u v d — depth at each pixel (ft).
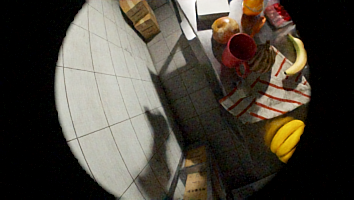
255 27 0.965
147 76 3.361
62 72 0.934
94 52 1.566
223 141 3.724
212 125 3.841
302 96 0.882
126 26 3.256
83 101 1.108
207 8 1.056
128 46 2.895
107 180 0.916
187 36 3.294
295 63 0.851
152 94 3.165
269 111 0.964
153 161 1.848
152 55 4.476
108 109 1.456
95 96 1.318
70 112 0.896
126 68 2.386
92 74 1.394
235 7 1.089
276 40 0.979
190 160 2.876
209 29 1.151
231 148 3.643
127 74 2.333
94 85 1.367
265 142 0.971
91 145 0.972
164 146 2.482
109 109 1.474
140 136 1.871
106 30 2.096
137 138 1.771
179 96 4.153
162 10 4.478
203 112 3.933
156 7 4.503
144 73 3.237
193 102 4.027
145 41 4.588
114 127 1.419
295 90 0.904
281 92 0.946
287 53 0.947
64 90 0.906
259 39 1.025
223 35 0.964
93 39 1.621
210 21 1.151
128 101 1.995
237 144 3.603
